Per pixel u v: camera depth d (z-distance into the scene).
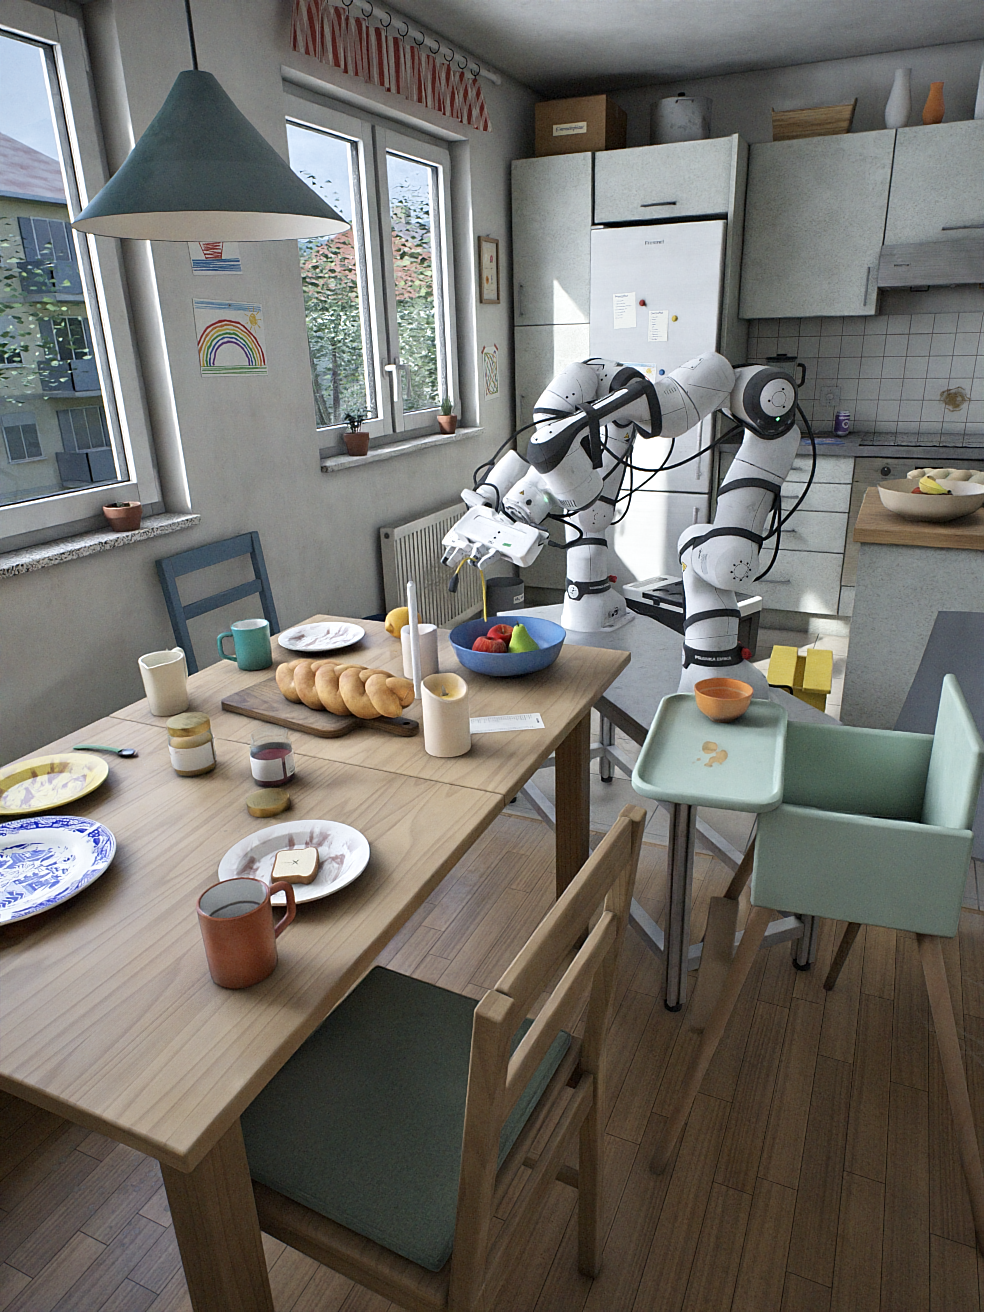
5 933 1.078
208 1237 0.954
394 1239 0.984
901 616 2.389
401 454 3.575
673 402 1.660
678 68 3.974
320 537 3.141
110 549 2.305
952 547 2.252
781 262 3.961
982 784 1.974
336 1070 1.214
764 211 3.920
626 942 2.170
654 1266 1.419
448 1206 1.019
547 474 1.681
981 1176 1.408
